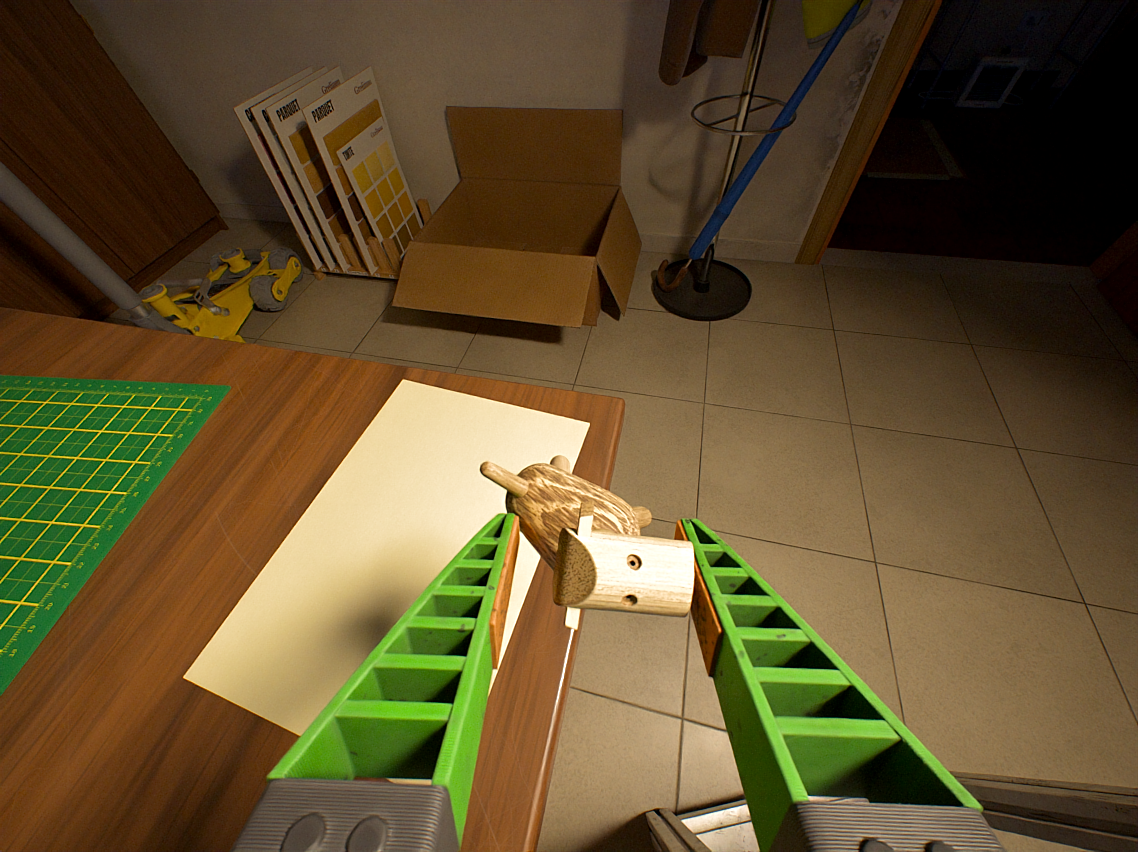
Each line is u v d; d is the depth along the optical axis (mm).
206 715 224
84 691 234
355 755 69
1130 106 2296
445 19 1317
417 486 297
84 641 250
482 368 1414
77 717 227
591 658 892
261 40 1485
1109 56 2749
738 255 1677
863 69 1185
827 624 904
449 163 1672
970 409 1204
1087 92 2437
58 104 1449
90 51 1504
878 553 984
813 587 949
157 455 324
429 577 259
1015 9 2310
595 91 1372
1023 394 1224
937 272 1569
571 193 1615
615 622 930
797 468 1126
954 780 57
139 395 364
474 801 198
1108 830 364
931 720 798
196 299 1359
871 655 866
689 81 1296
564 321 1262
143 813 202
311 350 1518
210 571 271
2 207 1365
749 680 70
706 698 839
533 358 1428
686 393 1300
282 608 253
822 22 957
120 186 1642
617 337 1464
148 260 1767
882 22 1107
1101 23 2279
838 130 1304
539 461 304
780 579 963
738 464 1144
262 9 1411
